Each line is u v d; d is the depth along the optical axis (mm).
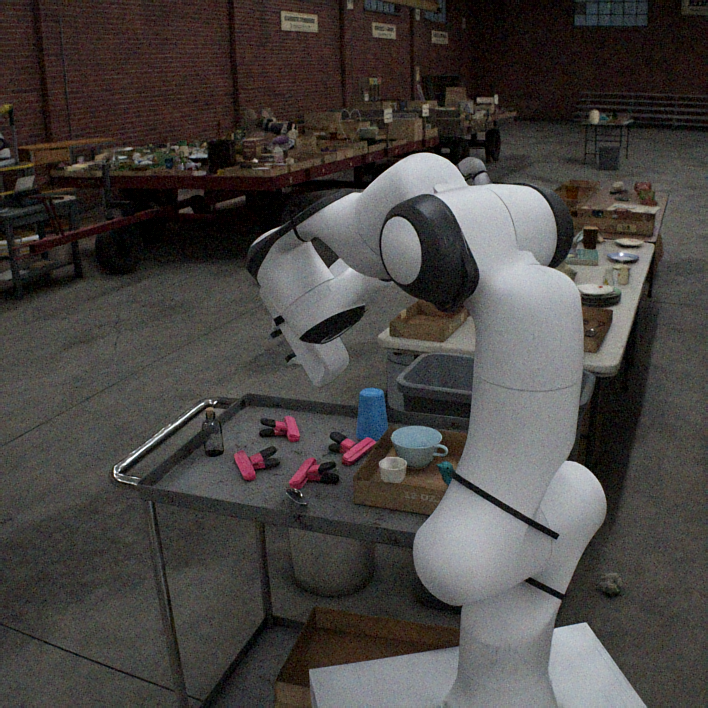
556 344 734
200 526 2854
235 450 1623
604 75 24177
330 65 15870
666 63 23277
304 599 2436
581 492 862
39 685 2063
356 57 16733
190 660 2172
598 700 1036
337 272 1173
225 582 2528
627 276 3053
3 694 2023
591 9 23770
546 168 12848
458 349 2416
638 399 3815
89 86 9716
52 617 2351
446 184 840
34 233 7548
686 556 2554
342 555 2380
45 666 2138
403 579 2521
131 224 6576
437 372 2325
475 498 792
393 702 1055
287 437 1676
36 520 2899
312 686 1092
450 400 2051
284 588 2492
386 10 18580
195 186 6479
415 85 20252
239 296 5803
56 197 5436
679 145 17146
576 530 848
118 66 10161
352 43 16462
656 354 4405
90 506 2998
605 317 2600
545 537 818
